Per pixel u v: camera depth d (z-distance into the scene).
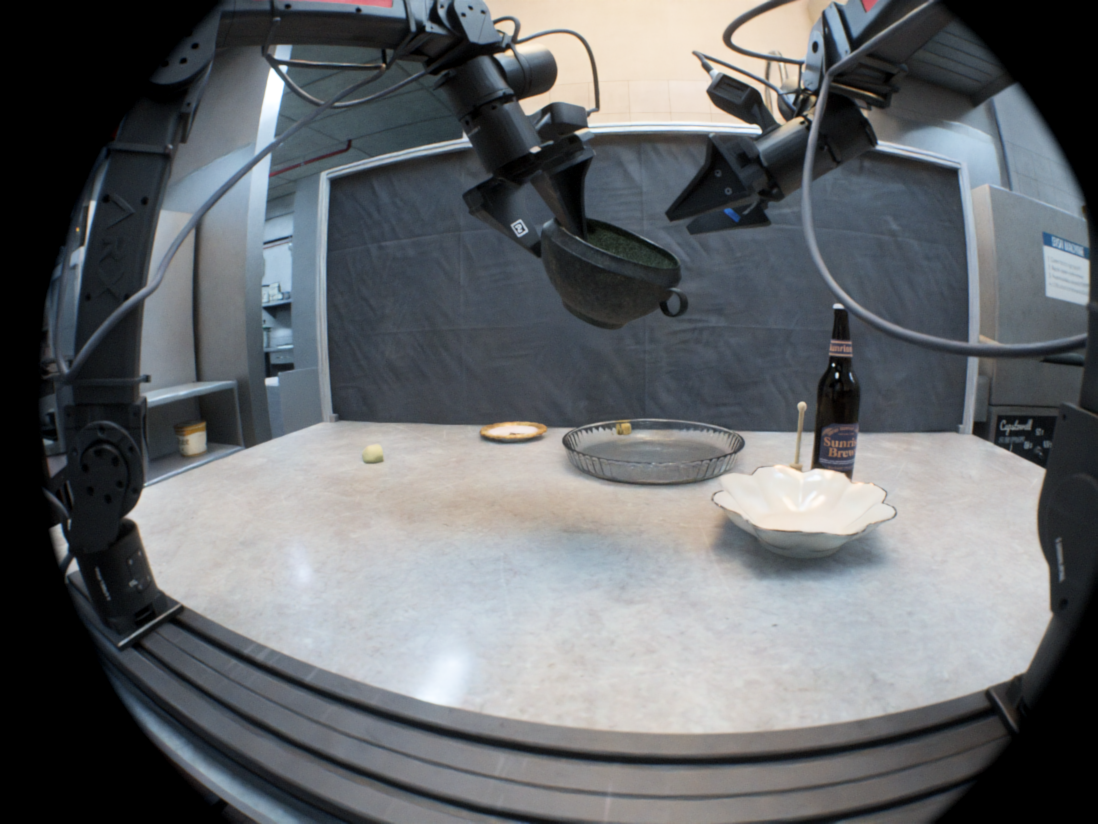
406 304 1.001
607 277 0.398
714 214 0.436
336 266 1.014
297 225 3.123
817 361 0.884
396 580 0.386
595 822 0.130
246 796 0.133
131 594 0.184
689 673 0.270
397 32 0.286
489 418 1.017
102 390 0.173
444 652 0.293
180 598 0.292
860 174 0.790
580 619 0.339
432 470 0.705
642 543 0.466
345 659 0.270
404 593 0.366
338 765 0.149
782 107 0.379
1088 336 0.109
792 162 0.338
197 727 0.139
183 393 1.533
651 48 1.497
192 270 1.875
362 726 0.171
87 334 0.161
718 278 0.891
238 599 0.315
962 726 0.138
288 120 2.963
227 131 1.745
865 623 0.293
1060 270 0.733
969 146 1.252
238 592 0.326
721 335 0.911
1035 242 0.740
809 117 0.322
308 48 2.007
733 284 0.888
